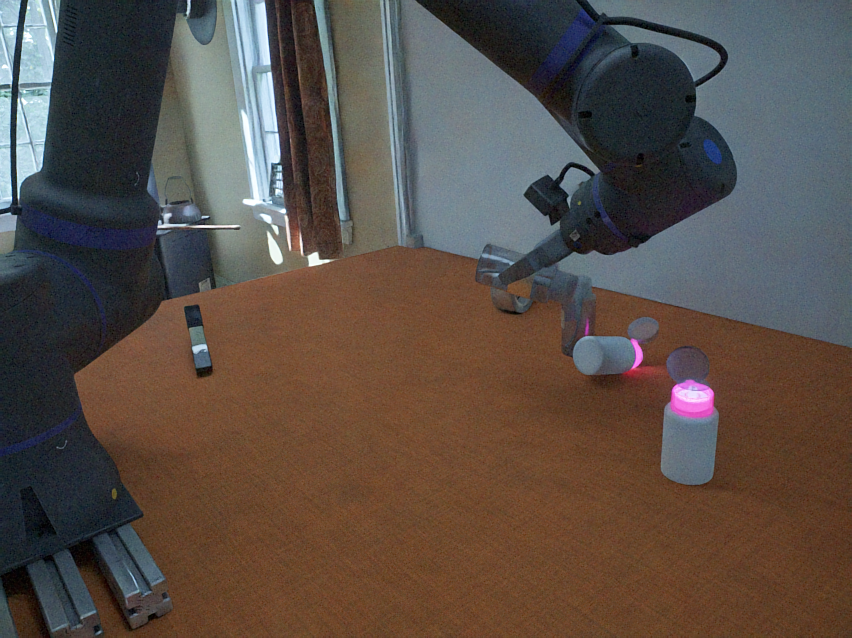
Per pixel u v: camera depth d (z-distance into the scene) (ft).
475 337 4.389
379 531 2.563
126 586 2.163
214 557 2.478
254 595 2.280
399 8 6.174
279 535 2.576
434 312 4.903
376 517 2.646
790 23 3.700
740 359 3.825
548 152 5.258
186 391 3.867
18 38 2.301
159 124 14.325
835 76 3.597
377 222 9.549
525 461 2.961
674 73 1.831
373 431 3.295
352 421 3.405
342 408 3.548
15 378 2.206
